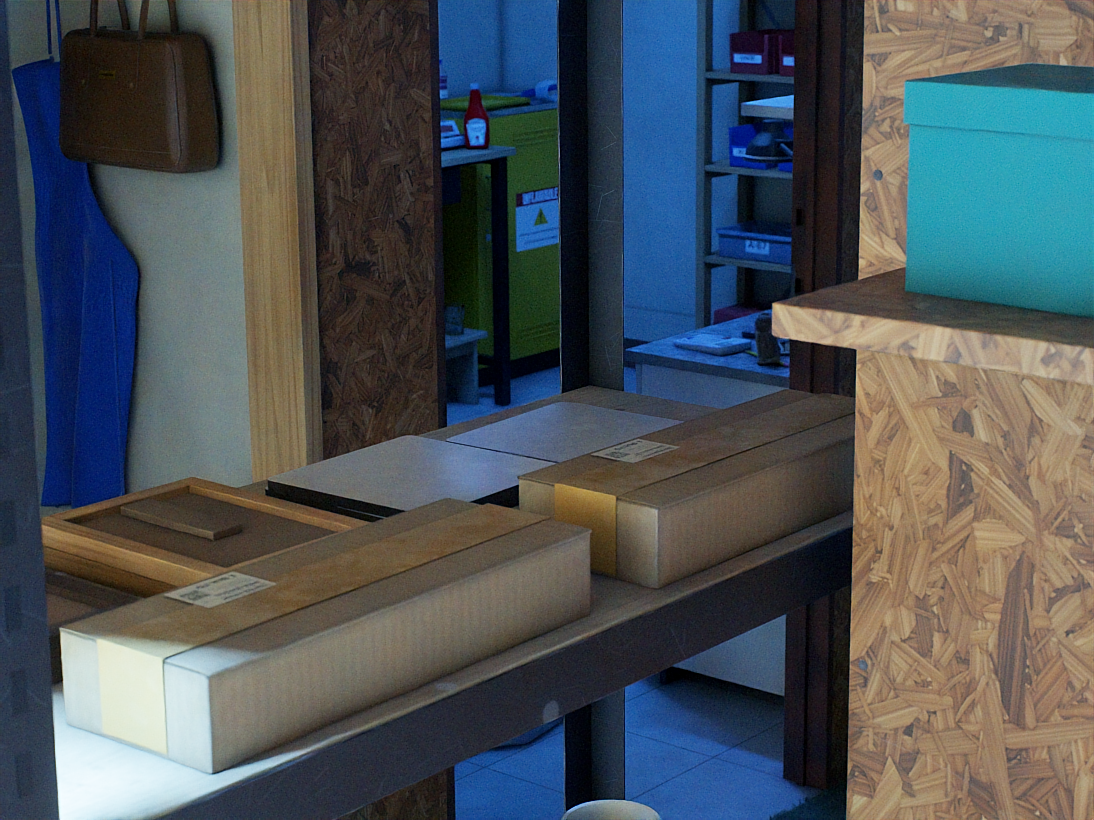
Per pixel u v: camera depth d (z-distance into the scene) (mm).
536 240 7887
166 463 3726
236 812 1097
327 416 3247
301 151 3120
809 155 4198
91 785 1093
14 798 988
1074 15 1286
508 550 1274
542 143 7837
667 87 7765
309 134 3127
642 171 7903
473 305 7720
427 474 1570
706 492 1395
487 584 1247
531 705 1263
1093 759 1370
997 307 1144
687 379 4840
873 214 1397
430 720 1198
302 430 3208
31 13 3730
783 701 4937
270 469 3268
